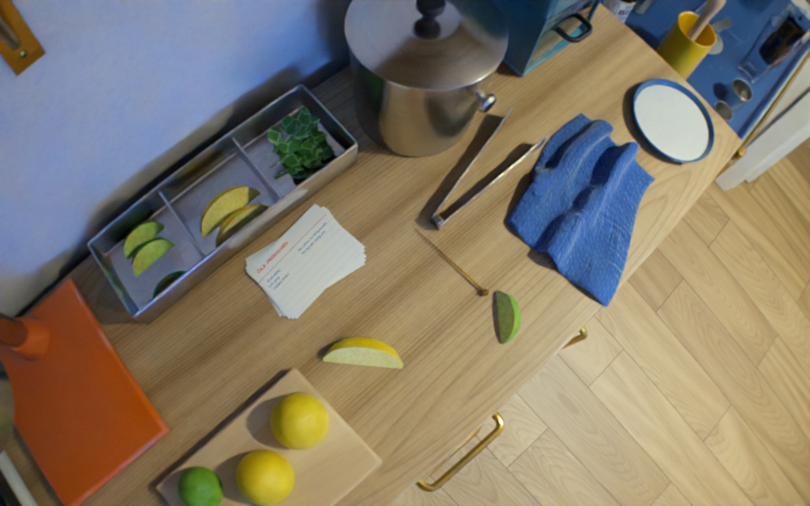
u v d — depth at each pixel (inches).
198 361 21.34
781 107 51.19
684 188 25.65
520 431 55.32
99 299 21.76
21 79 13.59
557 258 23.20
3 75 12.88
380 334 22.30
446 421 21.34
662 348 59.22
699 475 54.42
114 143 19.52
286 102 24.08
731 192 66.93
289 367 21.59
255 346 21.75
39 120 15.47
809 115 47.73
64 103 15.88
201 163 22.90
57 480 18.28
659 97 27.03
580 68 27.48
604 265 23.66
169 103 20.30
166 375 21.02
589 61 27.71
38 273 21.36
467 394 21.75
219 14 18.39
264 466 18.49
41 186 17.82
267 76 23.80
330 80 26.03
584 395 56.96
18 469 18.81
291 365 21.62
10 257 19.00
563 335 22.80
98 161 19.53
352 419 21.11
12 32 11.43
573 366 57.94
